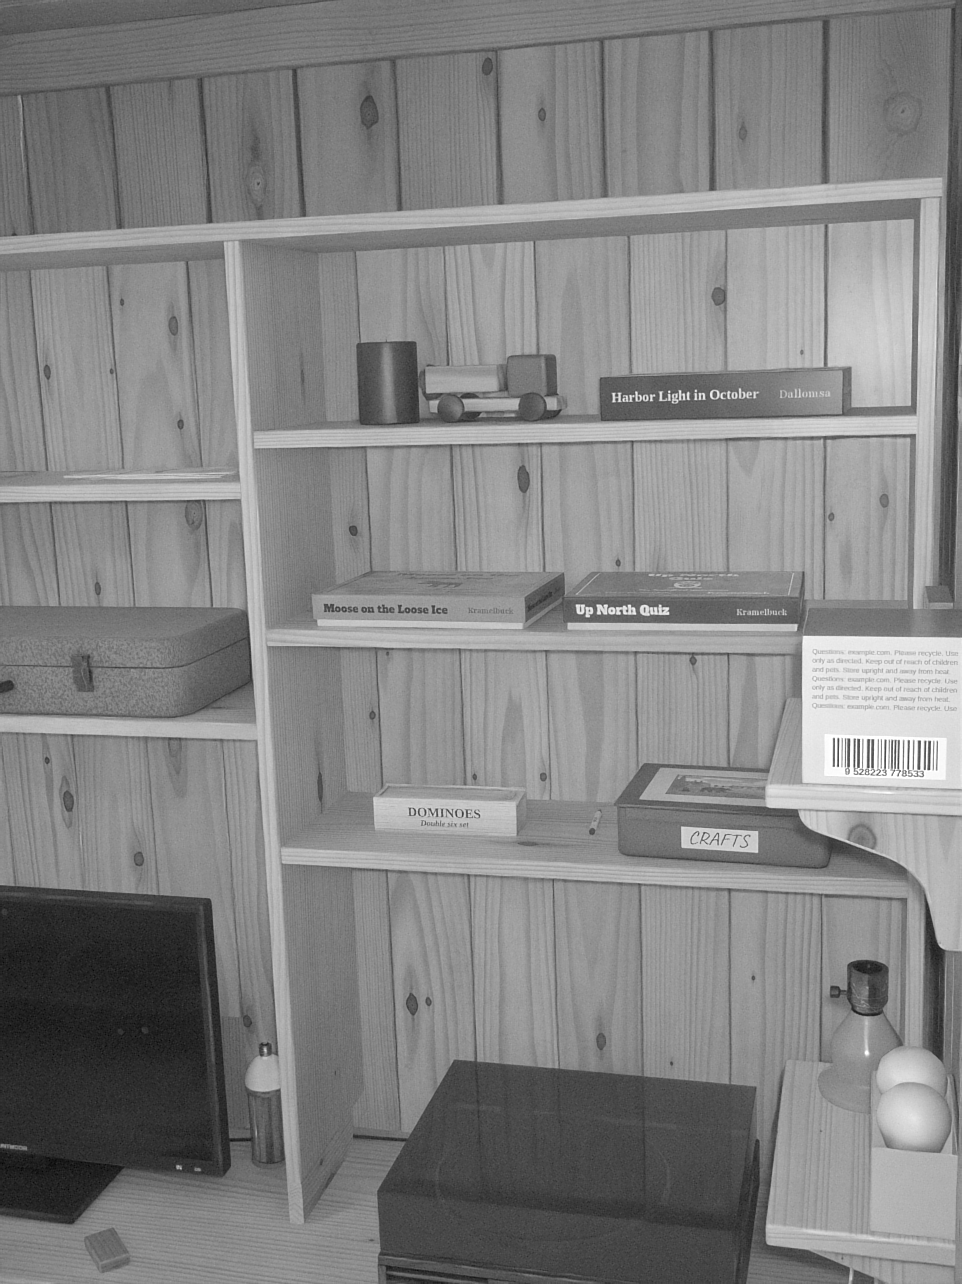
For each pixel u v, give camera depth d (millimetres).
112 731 1869
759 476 1847
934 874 1174
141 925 1904
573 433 1646
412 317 1920
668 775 1857
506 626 1730
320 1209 1967
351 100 1896
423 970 2099
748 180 1792
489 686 1991
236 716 1860
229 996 2189
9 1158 2069
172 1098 1944
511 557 1949
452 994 2095
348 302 1938
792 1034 1977
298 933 1901
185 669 1859
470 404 1778
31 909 1943
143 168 1985
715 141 1794
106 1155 1989
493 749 2007
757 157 1784
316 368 1938
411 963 2102
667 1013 2017
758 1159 1932
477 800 1854
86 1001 1949
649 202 1559
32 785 2206
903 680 1107
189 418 2027
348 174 1916
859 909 1921
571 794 1991
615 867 1732
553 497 1919
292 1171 1922
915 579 1578
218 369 2003
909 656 1103
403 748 2041
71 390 2065
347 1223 1933
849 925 1928
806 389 1604
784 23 1746
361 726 2051
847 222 1757
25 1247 1906
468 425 1692
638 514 1895
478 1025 2094
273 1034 2182
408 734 2035
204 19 1904
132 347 2029
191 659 1870
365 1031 2142
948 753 1110
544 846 1810
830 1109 1395
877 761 1124
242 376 1728
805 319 1796
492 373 1753
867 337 1782
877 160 1751
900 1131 1185
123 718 1872
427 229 1643
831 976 1948
